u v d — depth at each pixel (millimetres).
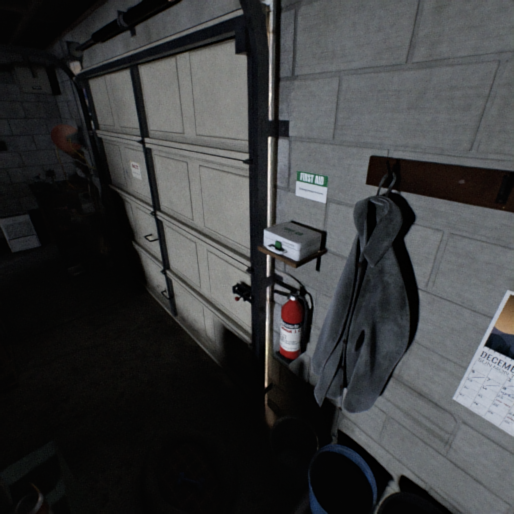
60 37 2951
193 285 2207
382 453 1248
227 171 1440
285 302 1441
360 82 847
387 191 807
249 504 1453
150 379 2127
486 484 934
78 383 2094
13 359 2226
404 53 743
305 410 1612
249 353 1851
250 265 1477
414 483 1163
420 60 723
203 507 1392
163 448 1586
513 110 626
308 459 1612
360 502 1321
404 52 742
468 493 992
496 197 673
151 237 2607
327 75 922
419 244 861
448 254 809
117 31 1845
